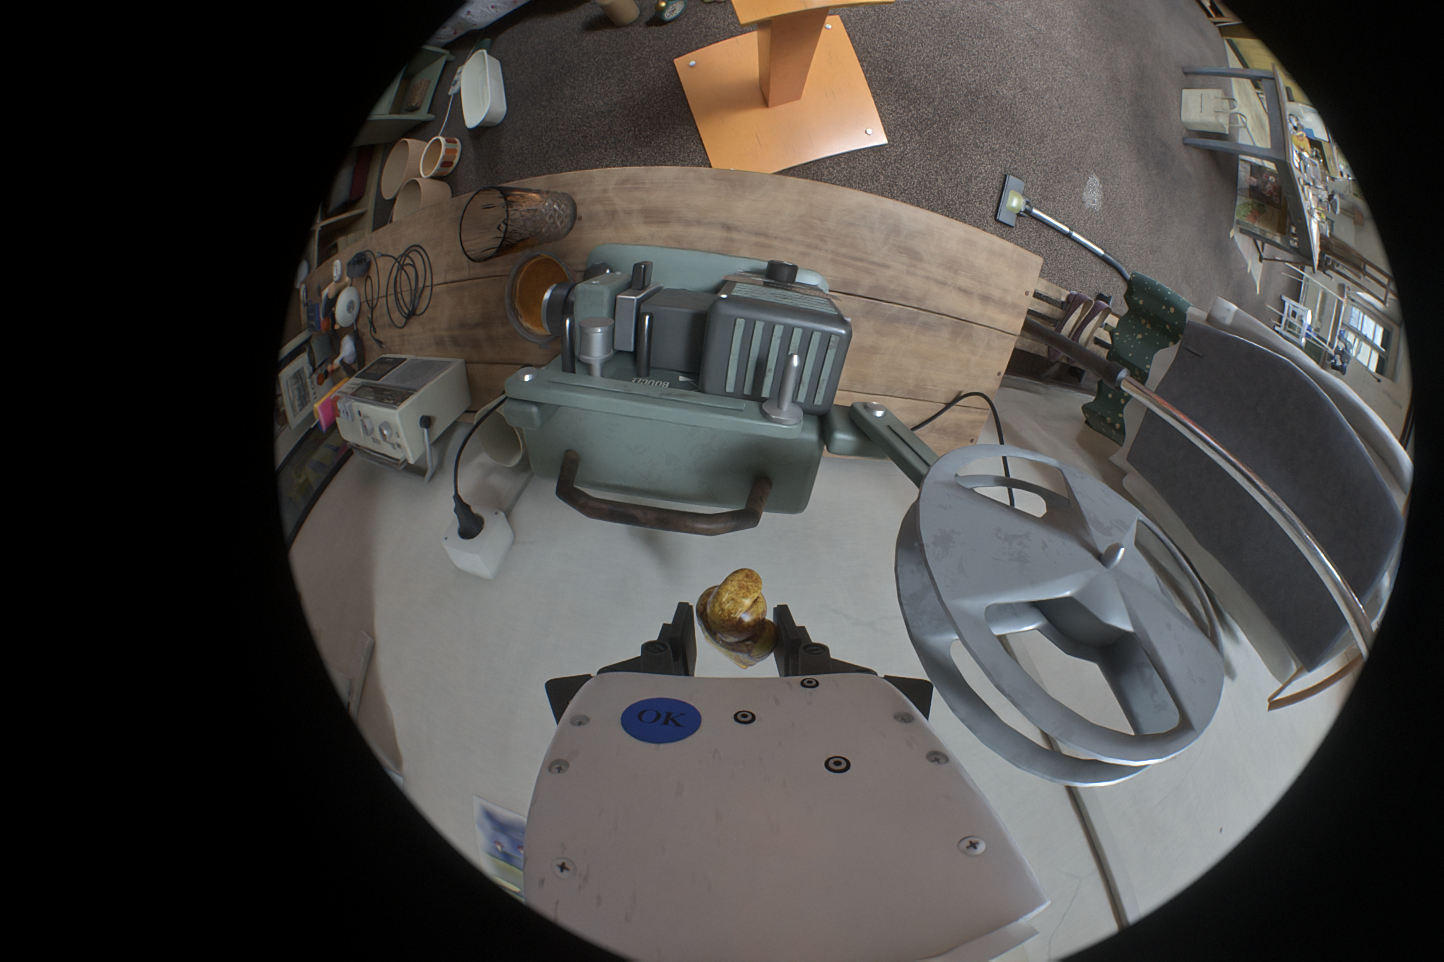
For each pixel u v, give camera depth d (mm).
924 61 702
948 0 535
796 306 223
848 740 61
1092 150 905
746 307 205
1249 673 211
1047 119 835
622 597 280
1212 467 325
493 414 326
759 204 346
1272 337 257
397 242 165
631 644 243
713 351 213
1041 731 227
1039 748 63
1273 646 165
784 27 322
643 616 272
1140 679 83
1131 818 105
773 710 72
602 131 645
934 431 563
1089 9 447
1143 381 626
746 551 377
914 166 920
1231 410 312
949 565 98
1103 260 1187
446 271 246
